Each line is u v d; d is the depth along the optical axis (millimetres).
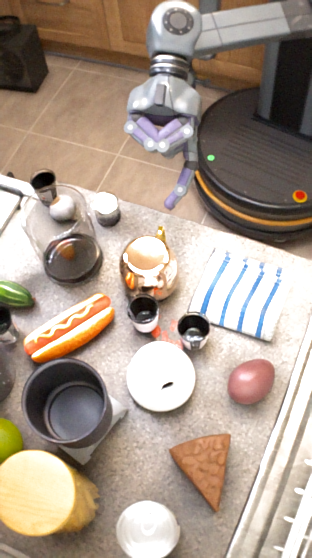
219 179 1742
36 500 550
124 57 2341
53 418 713
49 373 675
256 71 2037
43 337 776
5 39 2111
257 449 733
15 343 830
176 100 742
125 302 850
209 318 818
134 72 2377
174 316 834
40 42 2250
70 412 715
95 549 682
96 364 807
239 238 890
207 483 653
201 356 802
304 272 854
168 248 783
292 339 804
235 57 2024
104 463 738
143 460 737
